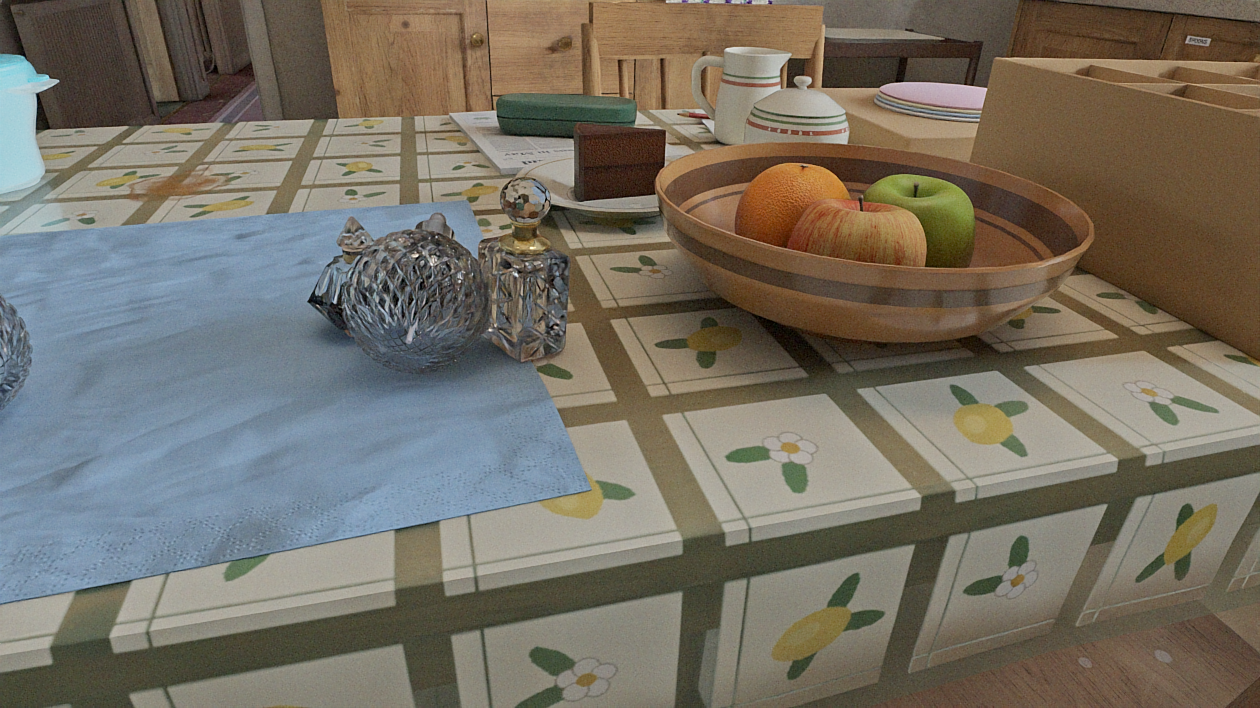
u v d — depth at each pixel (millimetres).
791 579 293
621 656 287
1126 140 480
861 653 331
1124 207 486
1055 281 356
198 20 5943
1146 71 629
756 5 1097
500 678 275
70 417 327
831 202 405
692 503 293
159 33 4583
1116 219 494
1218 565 385
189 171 682
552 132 809
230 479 293
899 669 569
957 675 565
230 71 5850
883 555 303
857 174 540
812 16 1121
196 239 526
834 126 666
